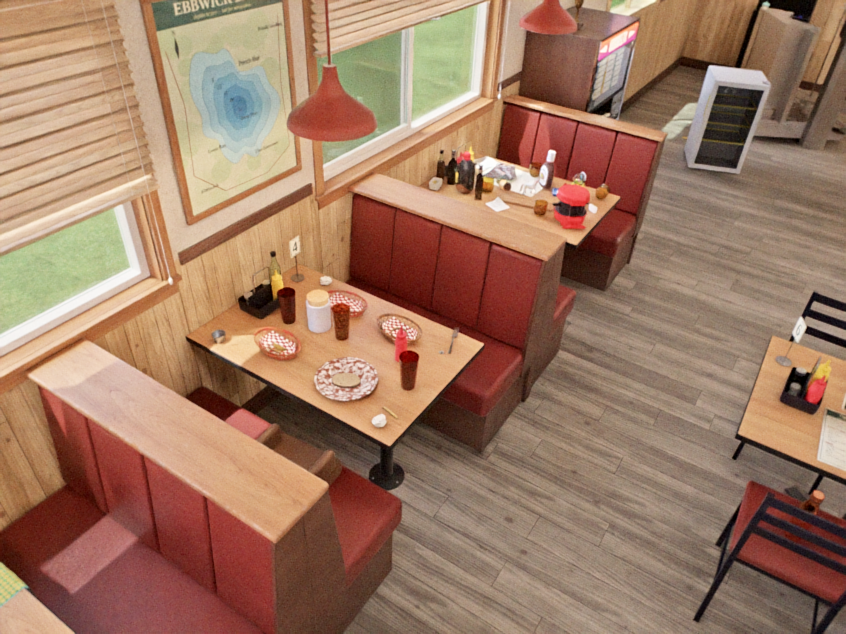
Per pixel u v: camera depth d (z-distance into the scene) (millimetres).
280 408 3574
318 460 2511
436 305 3519
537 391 3779
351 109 2179
